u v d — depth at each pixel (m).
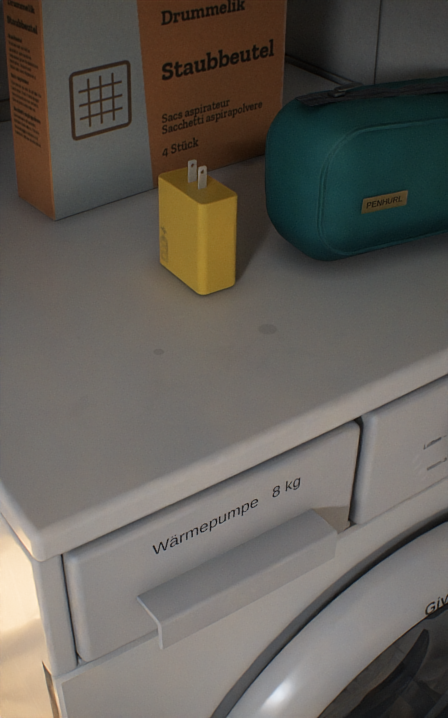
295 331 0.628
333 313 0.647
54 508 0.488
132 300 0.656
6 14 0.696
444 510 0.742
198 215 0.626
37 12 0.658
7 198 0.790
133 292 0.665
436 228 0.716
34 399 0.563
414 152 0.657
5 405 0.558
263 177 0.829
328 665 0.653
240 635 0.635
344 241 0.674
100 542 0.503
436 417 0.638
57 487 0.501
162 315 0.641
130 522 0.507
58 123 0.711
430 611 0.688
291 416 0.554
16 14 0.684
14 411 0.553
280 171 0.668
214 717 0.691
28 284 0.673
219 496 0.539
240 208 0.777
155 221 0.755
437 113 0.668
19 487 0.500
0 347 0.607
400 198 0.670
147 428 0.543
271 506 0.573
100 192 0.770
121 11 0.698
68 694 0.554
